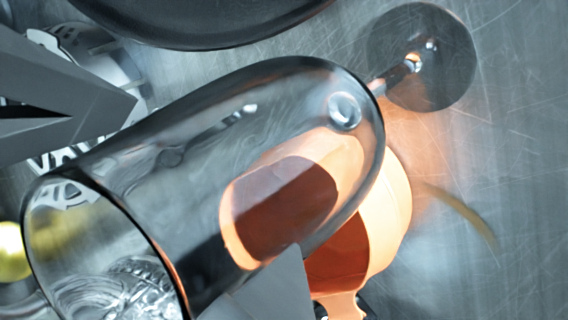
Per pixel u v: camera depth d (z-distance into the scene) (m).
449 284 0.330
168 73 0.383
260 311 0.081
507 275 0.308
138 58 0.393
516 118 0.274
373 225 0.279
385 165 0.298
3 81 0.105
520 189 0.286
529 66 0.262
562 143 0.266
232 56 0.350
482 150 0.290
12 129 0.118
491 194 0.296
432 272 0.334
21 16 0.445
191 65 0.370
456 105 0.288
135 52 0.392
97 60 0.375
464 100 0.285
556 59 0.254
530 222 0.290
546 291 0.299
